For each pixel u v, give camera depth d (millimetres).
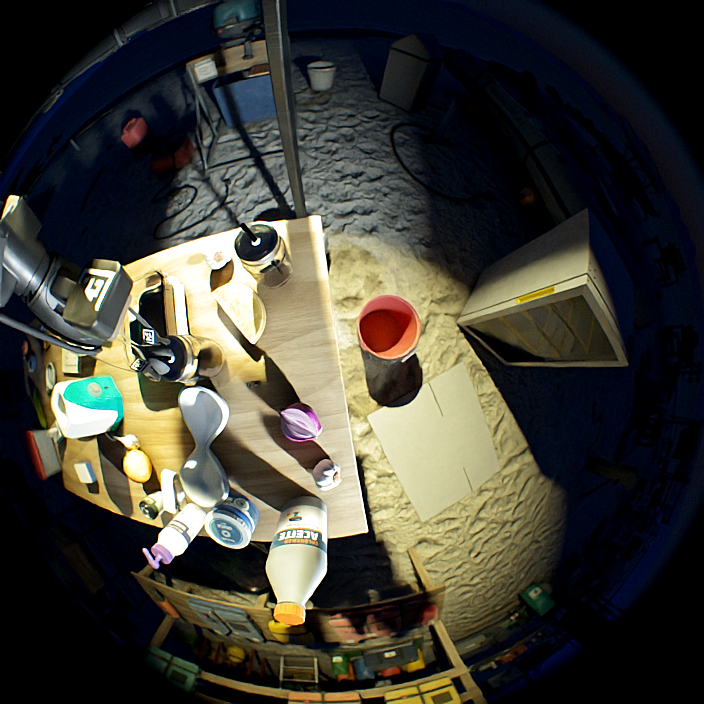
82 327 79
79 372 357
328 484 372
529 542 1221
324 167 1301
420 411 1215
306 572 210
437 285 1296
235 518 321
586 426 1370
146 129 1000
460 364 1257
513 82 1107
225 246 404
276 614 133
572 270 518
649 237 2341
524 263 855
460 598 1110
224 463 404
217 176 1224
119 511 335
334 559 1084
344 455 432
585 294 467
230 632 513
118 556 778
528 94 1198
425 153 1402
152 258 422
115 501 338
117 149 1115
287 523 319
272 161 1270
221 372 422
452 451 1215
